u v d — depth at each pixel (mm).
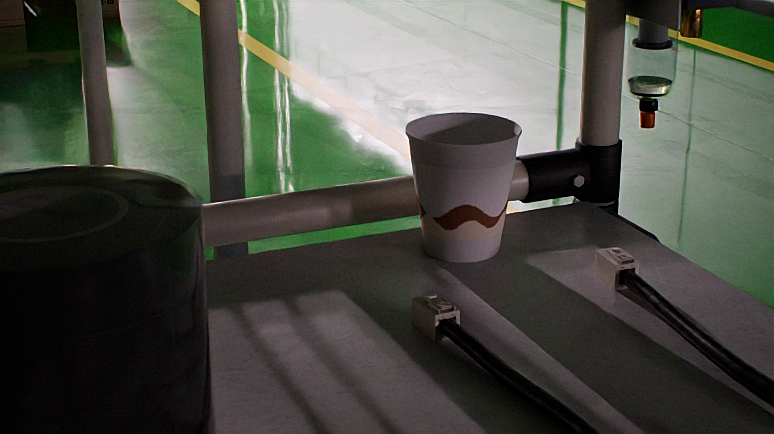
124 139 3091
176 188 346
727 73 3667
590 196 912
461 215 781
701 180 2769
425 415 615
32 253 302
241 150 972
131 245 307
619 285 755
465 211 780
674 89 3500
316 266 793
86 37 1447
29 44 4095
